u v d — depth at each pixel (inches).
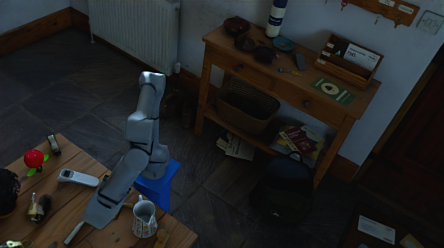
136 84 113.82
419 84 73.42
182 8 97.91
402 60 71.65
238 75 80.36
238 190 90.48
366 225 87.46
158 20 99.38
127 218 49.36
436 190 84.14
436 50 67.12
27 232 46.28
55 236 46.37
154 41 105.00
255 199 84.38
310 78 73.98
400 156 84.84
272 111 93.89
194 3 94.56
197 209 85.25
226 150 97.54
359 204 91.70
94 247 46.00
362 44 74.58
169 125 103.17
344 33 75.54
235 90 97.70
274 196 79.27
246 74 78.73
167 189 58.49
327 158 78.08
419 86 73.63
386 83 76.08
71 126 98.39
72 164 54.41
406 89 74.30
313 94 70.74
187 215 83.82
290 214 80.39
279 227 84.62
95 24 117.14
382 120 81.22
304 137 88.91
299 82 72.57
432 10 64.03
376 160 89.34
